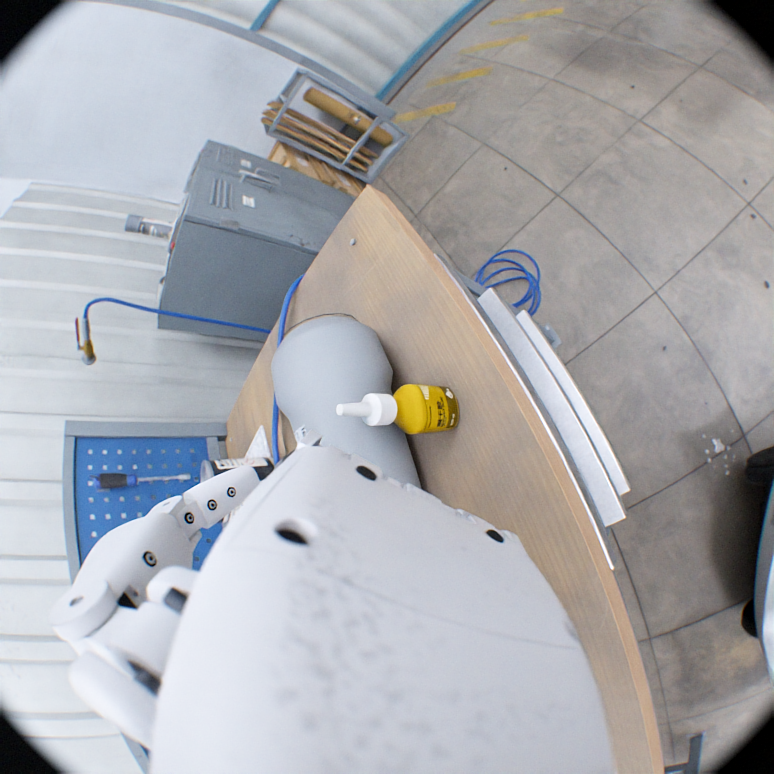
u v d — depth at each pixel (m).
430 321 0.287
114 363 0.738
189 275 0.706
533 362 0.445
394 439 0.250
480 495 0.241
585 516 0.197
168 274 0.668
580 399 0.522
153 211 1.191
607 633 0.145
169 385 0.862
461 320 0.262
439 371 0.278
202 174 0.700
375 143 1.586
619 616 0.150
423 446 0.287
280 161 1.231
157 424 0.628
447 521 0.070
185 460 0.642
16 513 0.344
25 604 0.248
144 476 0.550
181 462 0.632
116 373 0.730
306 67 1.080
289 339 0.256
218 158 0.814
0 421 0.385
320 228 0.941
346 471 0.068
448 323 0.272
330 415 0.238
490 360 0.241
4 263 0.500
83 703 0.201
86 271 0.792
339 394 0.242
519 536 0.212
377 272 0.345
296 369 0.244
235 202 0.719
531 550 0.203
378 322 0.339
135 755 0.152
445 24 1.101
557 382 0.424
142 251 1.033
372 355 0.261
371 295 0.350
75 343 0.671
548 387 0.426
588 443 0.377
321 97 1.102
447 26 1.116
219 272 0.747
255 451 0.583
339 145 1.410
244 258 0.747
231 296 0.837
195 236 0.621
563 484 0.199
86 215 0.873
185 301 0.769
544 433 0.228
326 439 0.236
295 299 0.490
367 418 0.201
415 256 0.303
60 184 0.780
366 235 0.364
